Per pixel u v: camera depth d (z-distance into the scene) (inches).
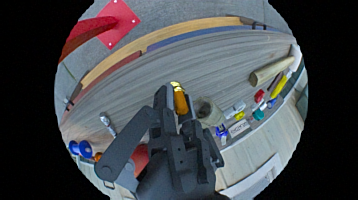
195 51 3.93
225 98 7.82
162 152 2.29
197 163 2.54
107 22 13.96
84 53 21.35
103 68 23.45
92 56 24.51
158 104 3.35
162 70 4.18
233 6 24.44
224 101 8.17
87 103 3.85
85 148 6.15
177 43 4.64
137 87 4.41
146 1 18.84
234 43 4.01
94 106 4.18
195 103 6.45
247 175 13.36
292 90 20.71
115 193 12.86
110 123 5.47
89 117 4.61
